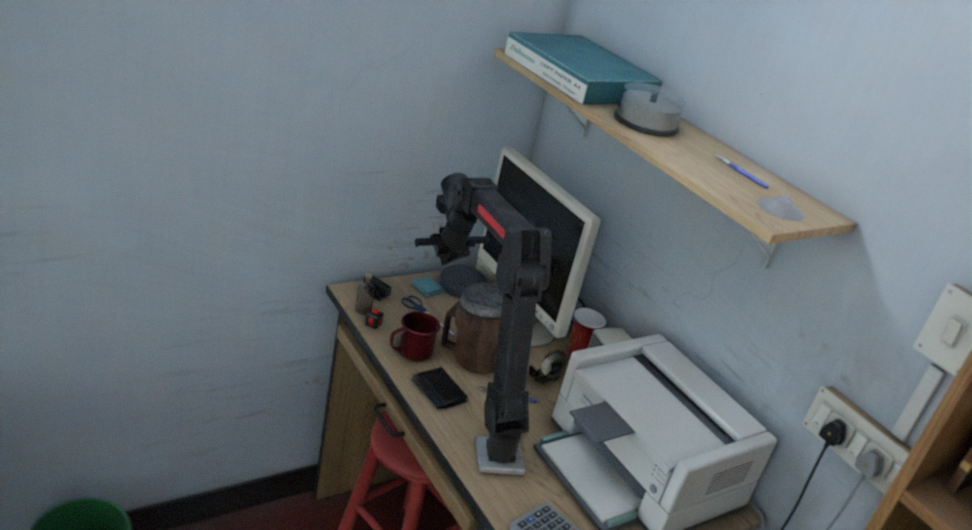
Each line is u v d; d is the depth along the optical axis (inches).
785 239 53.06
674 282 72.15
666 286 73.01
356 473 96.15
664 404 64.83
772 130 61.99
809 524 62.92
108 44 60.47
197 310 76.17
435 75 76.46
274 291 79.58
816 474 61.92
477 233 89.61
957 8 49.96
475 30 76.21
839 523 60.69
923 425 54.51
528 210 76.74
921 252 53.40
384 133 76.83
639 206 74.82
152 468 82.98
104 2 58.90
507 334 60.79
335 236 79.98
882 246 55.61
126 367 75.36
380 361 72.46
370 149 76.93
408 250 85.74
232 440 86.61
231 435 86.18
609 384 65.54
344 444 92.52
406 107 76.62
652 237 73.84
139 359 75.64
